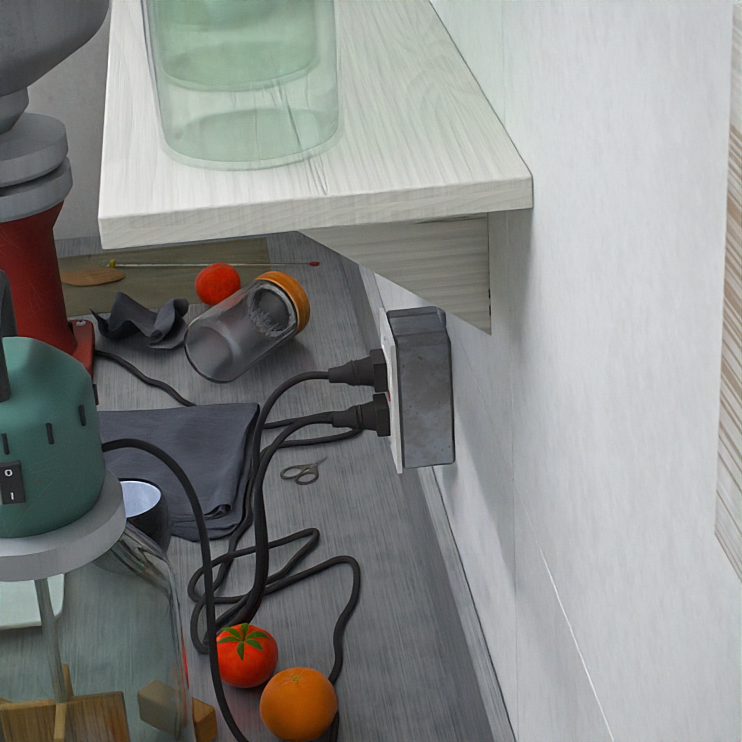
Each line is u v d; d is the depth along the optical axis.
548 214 0.934
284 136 1.046
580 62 0.817
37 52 1.780
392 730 1.427
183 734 1.420
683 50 0.641
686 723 0.742
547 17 0.882
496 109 1.064
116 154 1.033
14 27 1.747
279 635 1.554
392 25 1.251
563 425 0.953
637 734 0.842
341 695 1.472
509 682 1.260
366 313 1.986
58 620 1.592
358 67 1.164
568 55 0.841
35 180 1.912
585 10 0.795
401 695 1.468
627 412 0.795
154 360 2.065
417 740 1.414
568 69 0.845
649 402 0.751
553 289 0.942
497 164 0.984
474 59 1.128
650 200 0.713
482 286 1.161
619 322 0.793
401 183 0.965
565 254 0.900
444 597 1.483
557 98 0.878
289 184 0.973
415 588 1.610
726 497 0.628
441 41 1.209
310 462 1.829
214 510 1.733
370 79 1.138
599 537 0.887
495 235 1.118
